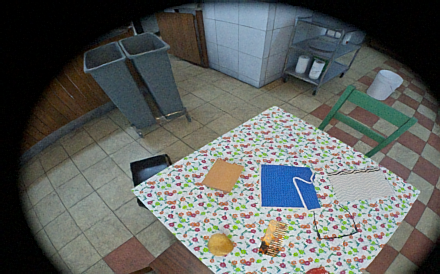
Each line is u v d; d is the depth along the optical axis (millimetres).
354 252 574
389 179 717
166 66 1205
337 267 551
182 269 800
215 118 1882
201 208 654
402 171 1572
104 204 1401
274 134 833
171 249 845
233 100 2029
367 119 1909
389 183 702
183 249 847
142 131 1792
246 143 805
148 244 1254
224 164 671
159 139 1739
